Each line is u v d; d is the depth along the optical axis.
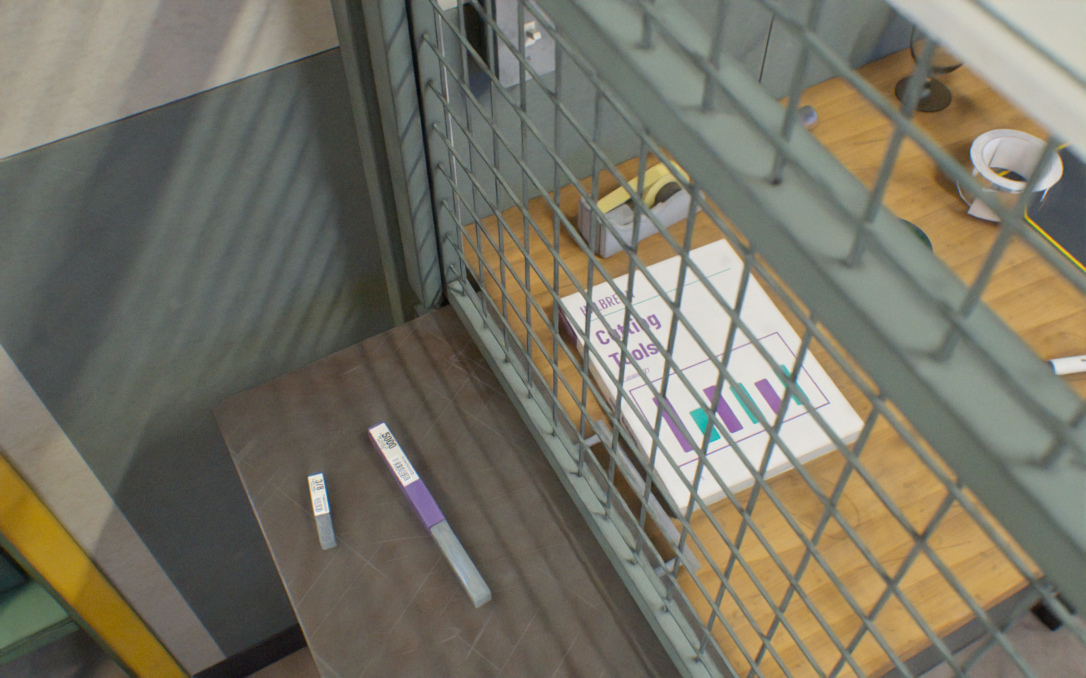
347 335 1.288
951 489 0.444
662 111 0.471
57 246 0.977
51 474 1.203
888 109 0.344
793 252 0.417
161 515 1.367
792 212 0.422
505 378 1.066
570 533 0.995
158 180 0.980
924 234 1.111
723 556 0.979
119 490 1.286
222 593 1.590
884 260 0.416
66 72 0.857
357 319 1.275
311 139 1.036
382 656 0.924
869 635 0.931
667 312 1.129
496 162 0.848
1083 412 0.321
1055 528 0.338
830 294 0.405
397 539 0.993
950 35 0.275
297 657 1.851
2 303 0.993
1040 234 1.220
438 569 0.974
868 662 0.916
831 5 1.291
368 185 1.107
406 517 1.007
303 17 0.931
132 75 0.888
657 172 1.191
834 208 0.434
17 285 0.987
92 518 1.299
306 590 0.963
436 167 1.006
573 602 0.953
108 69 0.873
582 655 0.923
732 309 0.569
